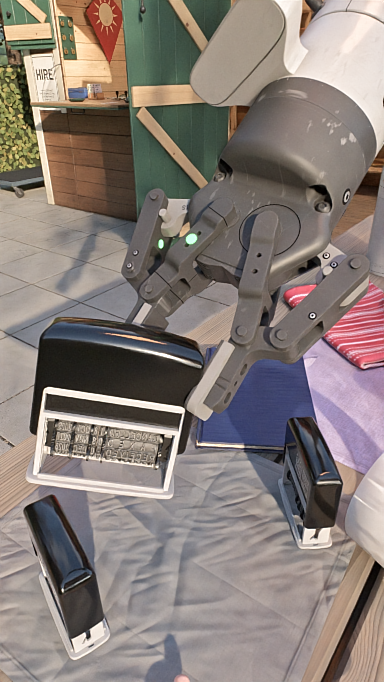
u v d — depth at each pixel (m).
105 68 4.590
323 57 0.229
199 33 2.624
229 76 0.255
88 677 0.299
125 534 0.392
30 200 4.733
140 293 0.245
